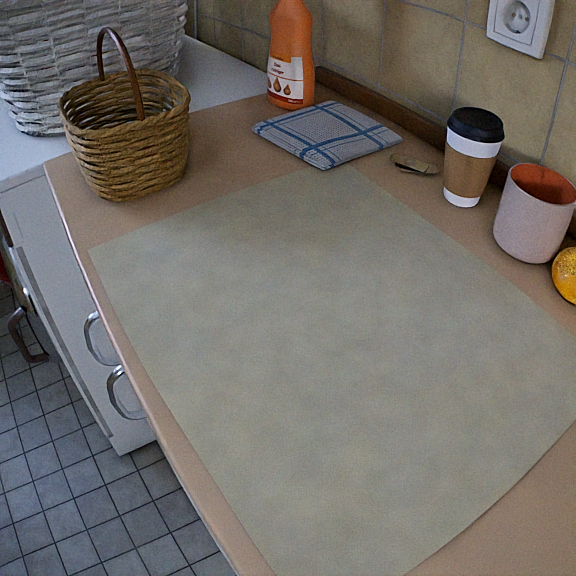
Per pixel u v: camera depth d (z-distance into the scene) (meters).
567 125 0.466
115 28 0.614
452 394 0.363
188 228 0.515
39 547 1.000
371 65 0.709
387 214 0.531
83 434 1.262
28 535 1.020
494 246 0.496
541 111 0.489
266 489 0.310
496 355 0.389
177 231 0.511
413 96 0.663
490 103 0.550
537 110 0.493
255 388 0.370
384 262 0.474
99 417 1.068
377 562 0.270
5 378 1.386
